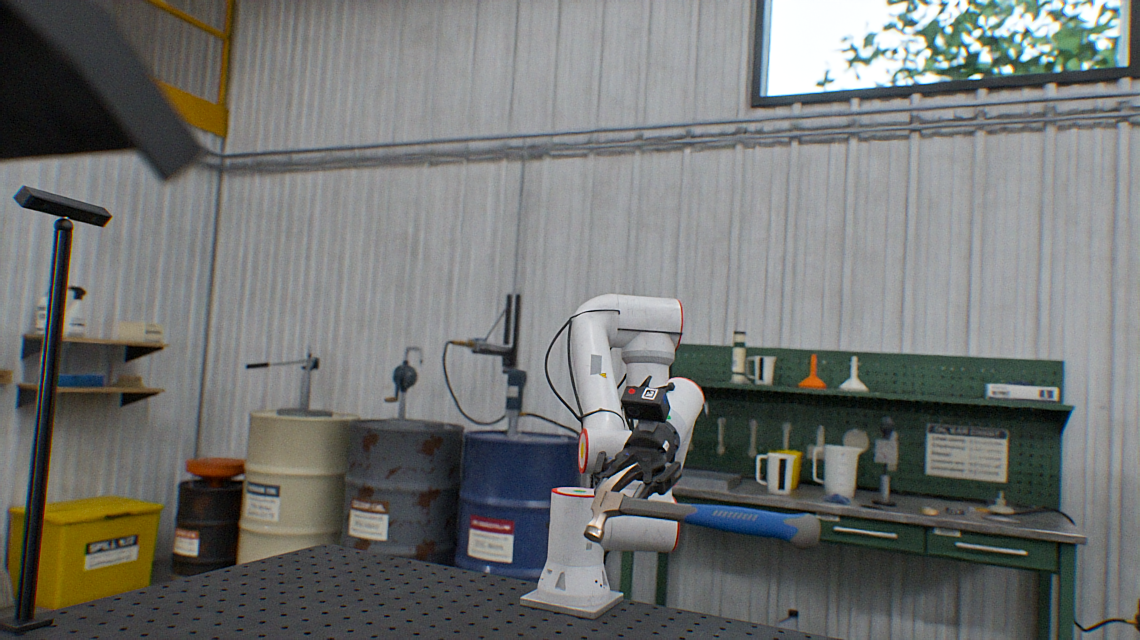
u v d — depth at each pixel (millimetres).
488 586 1730
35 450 1326
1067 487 3290
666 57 4156
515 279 4334
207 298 5294
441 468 3901
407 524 3801
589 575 1597
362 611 1509
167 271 5016
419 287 4657
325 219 4980
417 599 1602
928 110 3569
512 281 4414
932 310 3546
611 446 1384
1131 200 3283
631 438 1264
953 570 3439
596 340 1614
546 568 1631
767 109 3921
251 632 1353
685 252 4018
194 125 5133
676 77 4118
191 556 4320
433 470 3868
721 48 4040
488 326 4459
